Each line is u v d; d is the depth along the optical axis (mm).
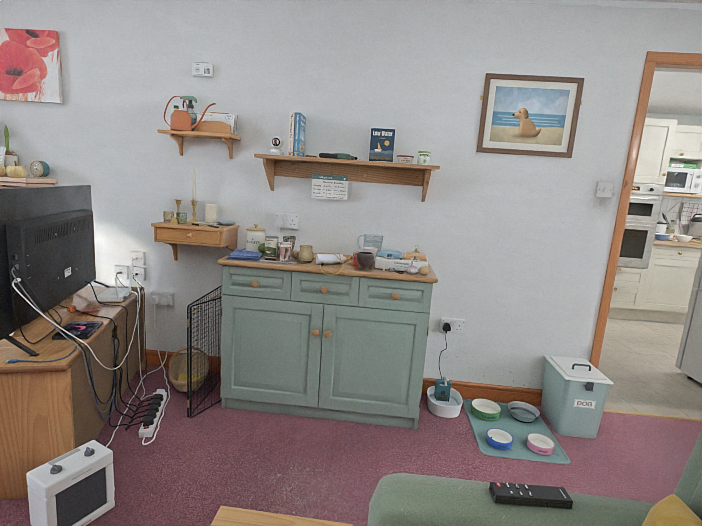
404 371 2124
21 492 1568
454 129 2318
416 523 872
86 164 2533
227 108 2403
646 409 2596
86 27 2390
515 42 2215
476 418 2350
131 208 2559
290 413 2253
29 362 1499
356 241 2477
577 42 2190
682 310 4460
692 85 3523
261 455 1910
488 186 2357
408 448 2037
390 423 2214
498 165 2332
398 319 2075
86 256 2175
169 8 2333
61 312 2029
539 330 2478
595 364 2469
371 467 1880
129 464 1792
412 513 881
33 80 2433
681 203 4815
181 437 1999
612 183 2290
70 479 1388
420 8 2225
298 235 2500
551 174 2317
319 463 1883
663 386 2946
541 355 2504
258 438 2033
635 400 2705
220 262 2079
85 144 2512
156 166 2499
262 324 2143
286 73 2341
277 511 1594
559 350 2489
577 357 2487
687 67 2197
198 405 2276
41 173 2471
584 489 1834
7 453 1529
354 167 2384
